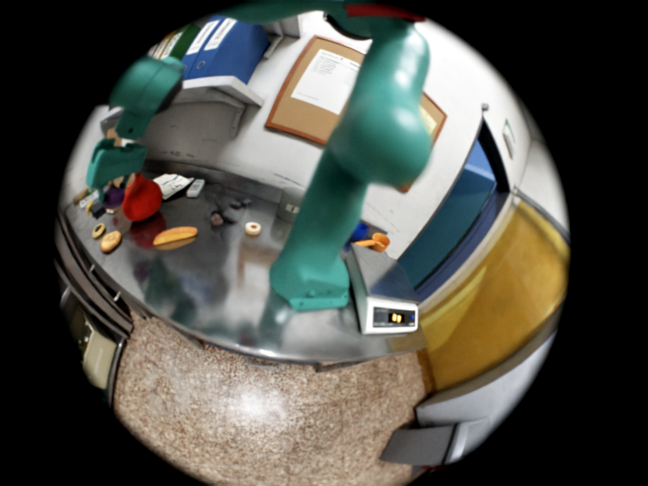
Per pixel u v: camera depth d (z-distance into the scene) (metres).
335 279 0.308
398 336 0.340
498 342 0.383
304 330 0.277
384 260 0.491
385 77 0.078
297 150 0.542
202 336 0.190
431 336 1.230
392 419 0.553
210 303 0.235
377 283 0.370
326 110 0.419
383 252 0.726
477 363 0.493
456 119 0.313
